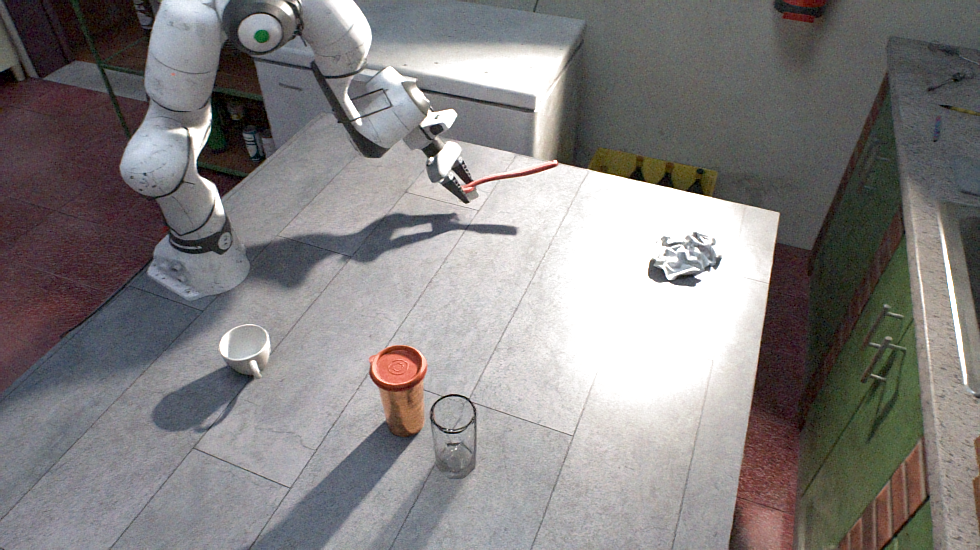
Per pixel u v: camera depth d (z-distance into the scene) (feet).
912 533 3.502
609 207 5.444
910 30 6.732
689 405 4.033
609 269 4.908
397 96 4.516
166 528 3.468
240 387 4.134
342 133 6.270
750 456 6.558
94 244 8.892
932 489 3.170
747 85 7.712
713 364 4.262
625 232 5.214
